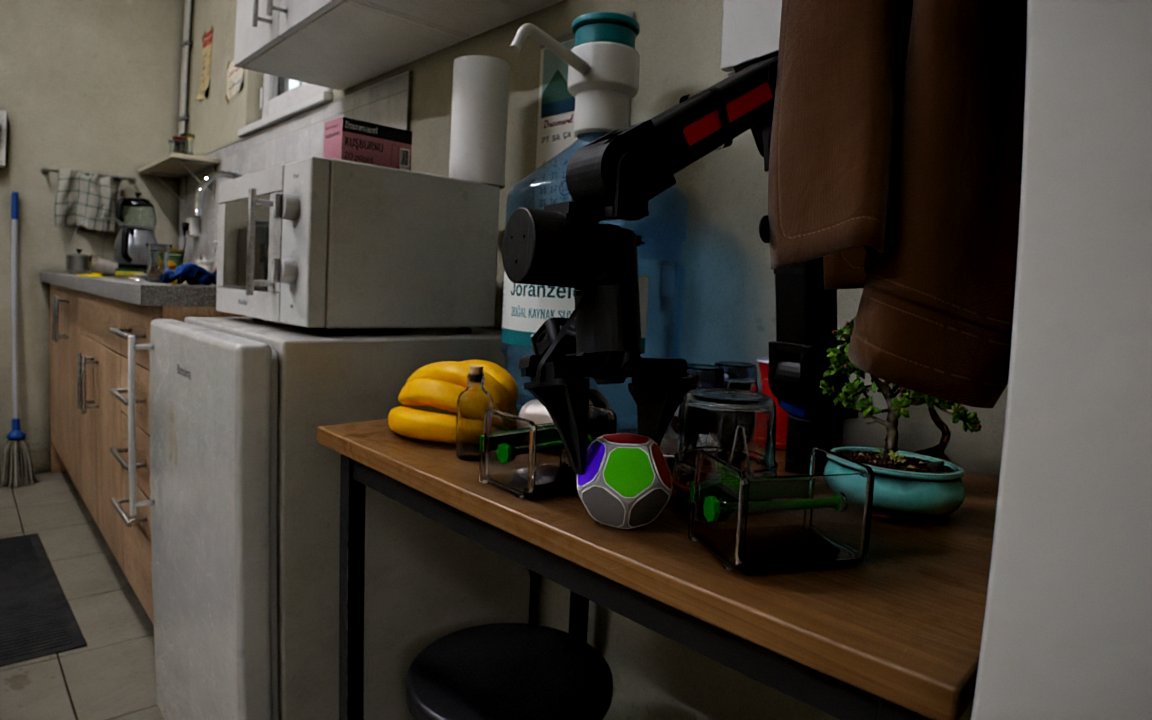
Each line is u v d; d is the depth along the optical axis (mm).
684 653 1082
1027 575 260
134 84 3097
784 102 425
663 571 465
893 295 365
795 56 415
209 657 1026
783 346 733
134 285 1344
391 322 1108
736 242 1014
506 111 1251
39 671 1464
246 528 925
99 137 3014
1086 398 247
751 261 996
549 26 1314
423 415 799
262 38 1591
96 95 2991
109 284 1558
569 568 569
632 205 570
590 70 942
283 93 2407
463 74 1212
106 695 1406
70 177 2879
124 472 1642
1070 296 251
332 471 1010
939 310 359
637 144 577
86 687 1426
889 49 373
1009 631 264
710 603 434
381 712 1091
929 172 357
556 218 554
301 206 1023
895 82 409
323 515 1004
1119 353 239
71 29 2898
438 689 812
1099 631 241
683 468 617
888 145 368
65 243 2952
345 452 810
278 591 973
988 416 766
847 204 371
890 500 576
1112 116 239
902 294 362
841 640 375
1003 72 375
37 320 2895
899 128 376
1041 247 258
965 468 784
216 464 973
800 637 388
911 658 355
